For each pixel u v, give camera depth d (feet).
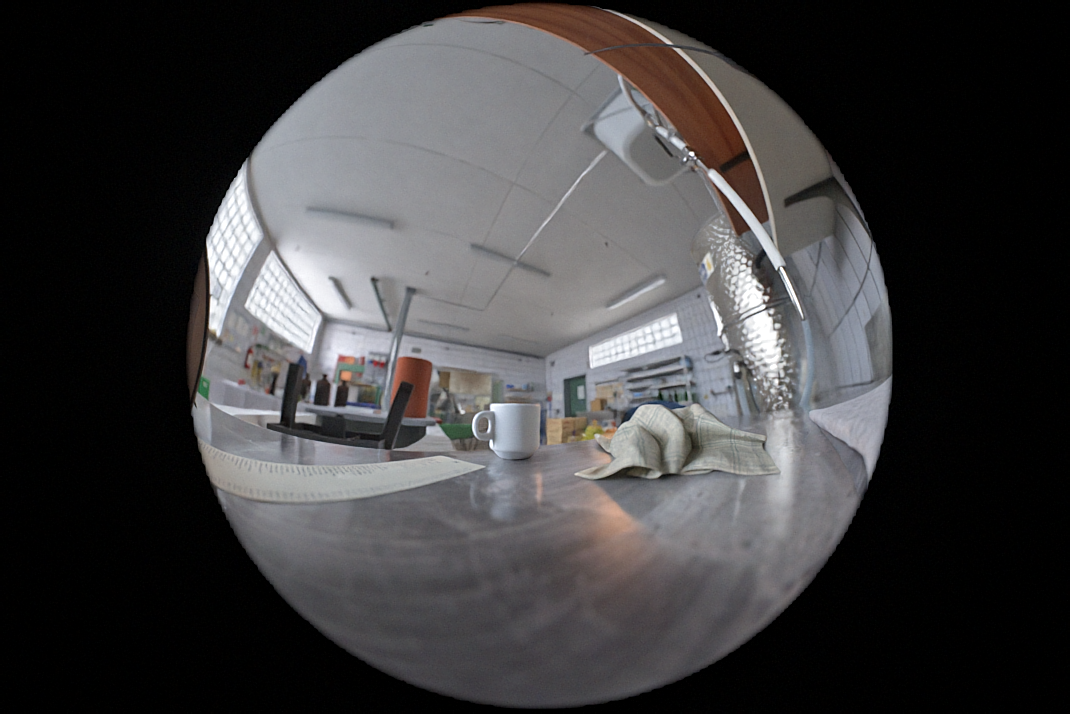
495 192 6.673
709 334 11.233
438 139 4.303
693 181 5.284
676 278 11.411
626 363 17.131
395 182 5.475
